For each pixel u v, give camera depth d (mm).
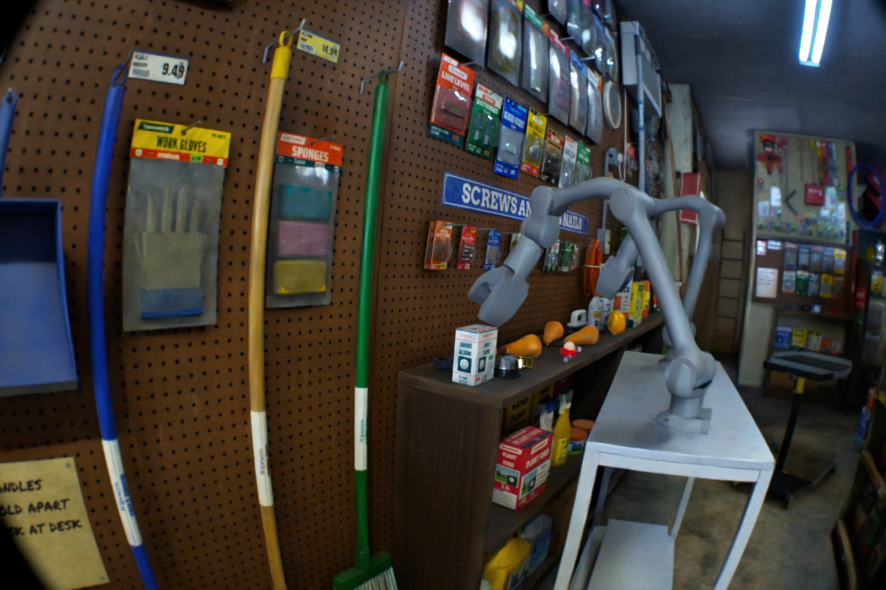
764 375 4140
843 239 3583
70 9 364
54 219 395
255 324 671
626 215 865
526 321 1608
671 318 801
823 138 3618
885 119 2552
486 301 1067
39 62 352
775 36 2147
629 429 768
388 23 907
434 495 1029
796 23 1884
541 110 1552
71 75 405
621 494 2174
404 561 1097
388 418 1065
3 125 283
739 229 6145
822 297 3764
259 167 652
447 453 1003
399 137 993
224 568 687
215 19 582
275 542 708
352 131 879
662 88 3202
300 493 853
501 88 1319
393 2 906
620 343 1671
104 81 455
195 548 638
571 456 1554
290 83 738
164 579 571
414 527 1070
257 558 756
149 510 569
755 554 1454
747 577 1308
